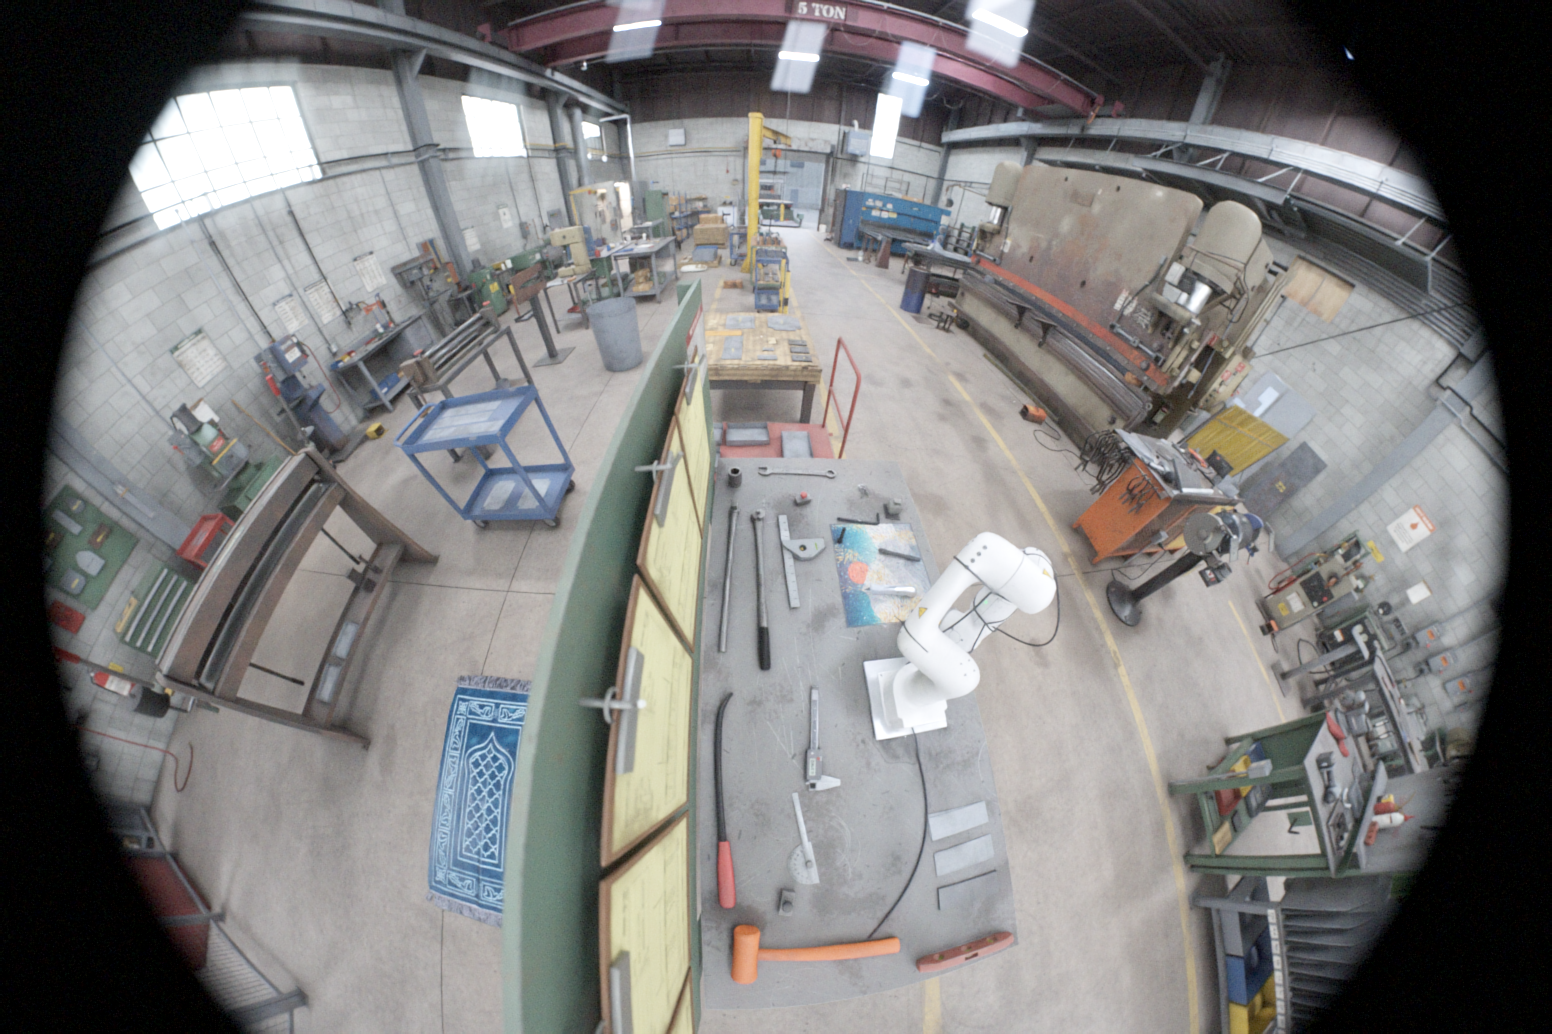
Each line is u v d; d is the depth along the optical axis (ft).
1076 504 8.084
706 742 2.127
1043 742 4.361
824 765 2.065
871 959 1.208
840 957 1.187
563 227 23.347
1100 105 9.689
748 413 9.442
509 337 8.285
